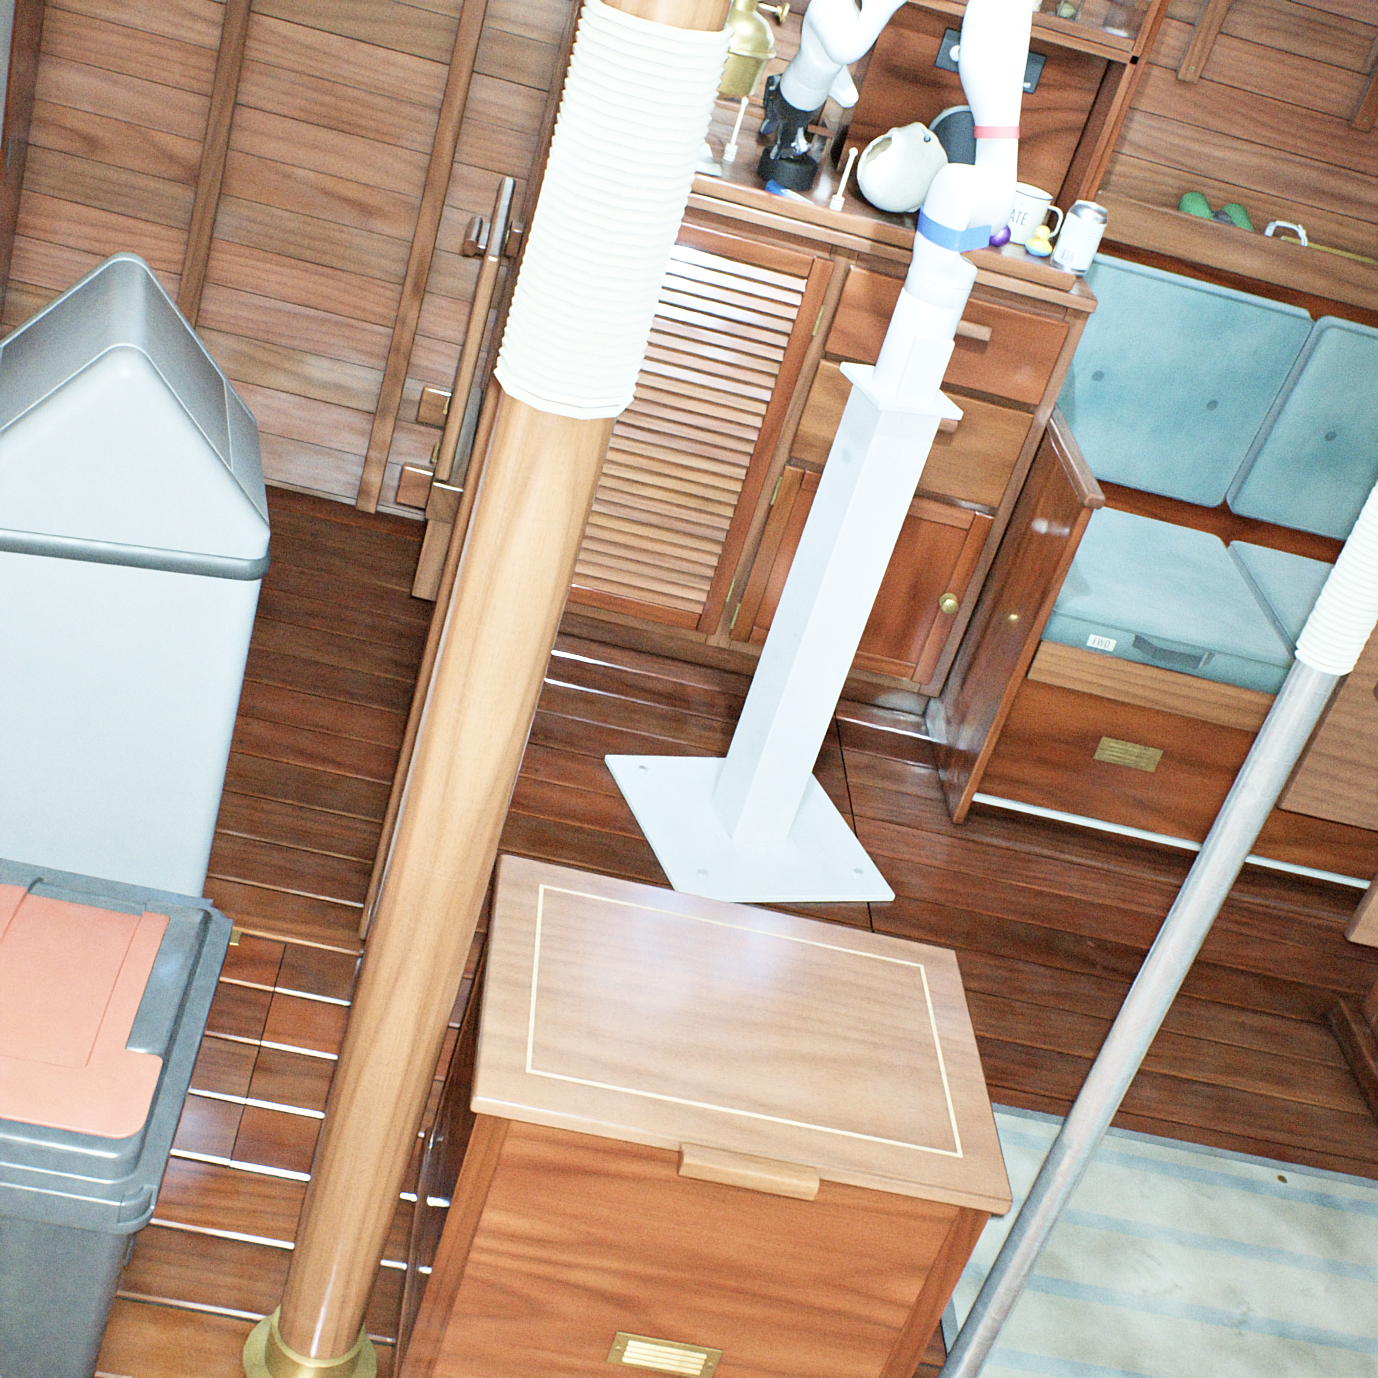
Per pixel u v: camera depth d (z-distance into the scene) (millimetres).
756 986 2038
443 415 3013
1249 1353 2444
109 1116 1609
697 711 3480
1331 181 3649
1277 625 3436
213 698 2314
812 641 2942
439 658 1606
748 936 2111
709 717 3477
